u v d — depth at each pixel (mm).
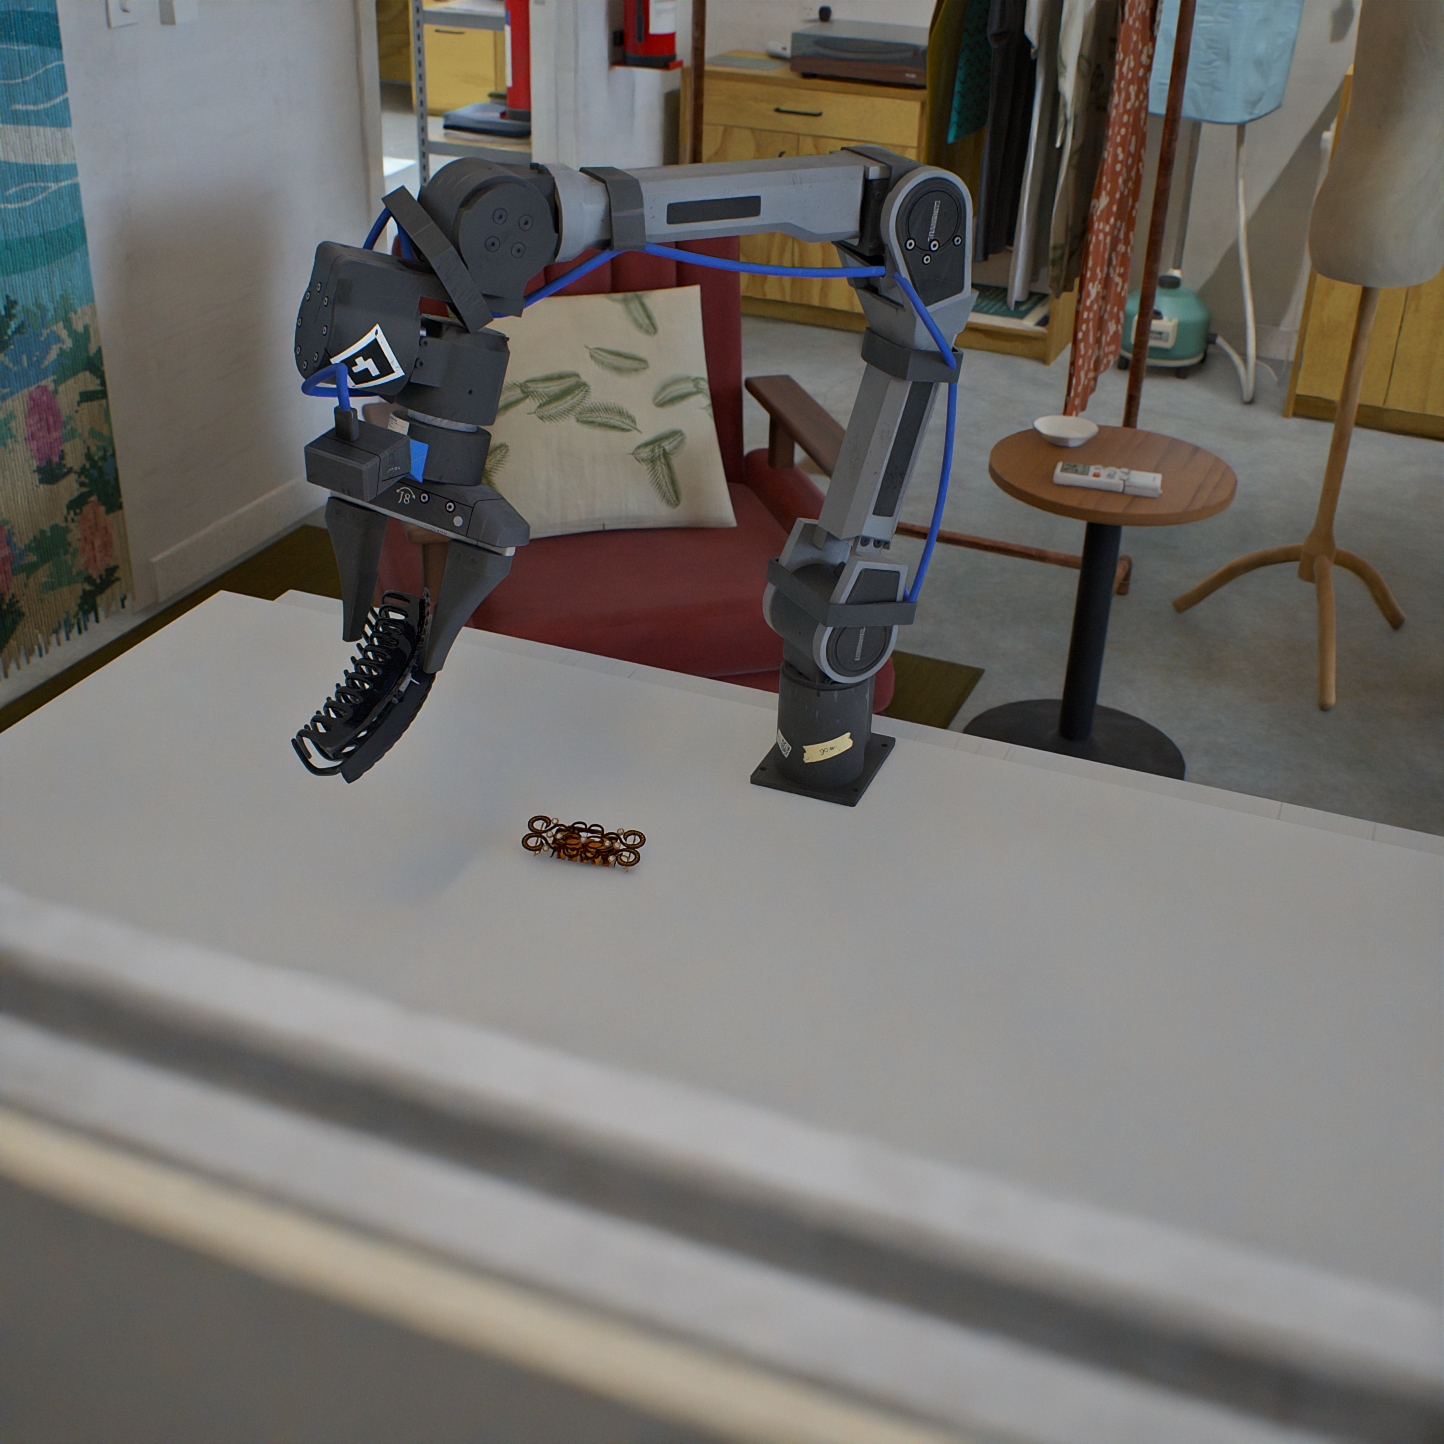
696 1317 145
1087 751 3120
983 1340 144
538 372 2905
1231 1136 979
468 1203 156
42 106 3009
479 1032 176
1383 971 1115
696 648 2730
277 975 183
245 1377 158
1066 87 2931
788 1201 158
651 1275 149
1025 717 3254
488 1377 145
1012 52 3051
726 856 1208
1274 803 1294
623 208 1008
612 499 2911
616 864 1195
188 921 1124
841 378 4976
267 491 3893
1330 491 3406
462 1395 147
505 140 5328
